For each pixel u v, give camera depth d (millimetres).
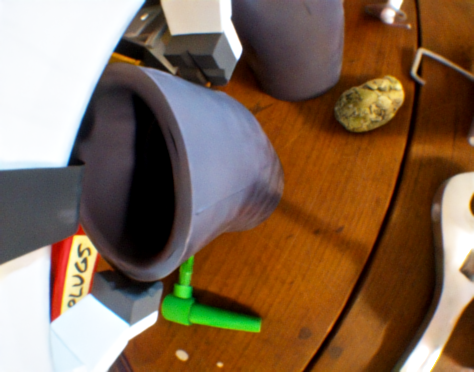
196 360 124
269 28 74
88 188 69
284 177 122
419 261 89
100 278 55
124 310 51
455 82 87
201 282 131
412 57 100
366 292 97
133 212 81
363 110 98
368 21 114
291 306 110
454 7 80
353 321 96
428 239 88
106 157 75
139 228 76
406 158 100
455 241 72
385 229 99
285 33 75
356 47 116
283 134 126
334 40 81
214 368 118
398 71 104
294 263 113
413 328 82
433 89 94
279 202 121
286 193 120
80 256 146
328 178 113
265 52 88
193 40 53
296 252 114
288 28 72
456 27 83
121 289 54
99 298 54
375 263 98
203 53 51
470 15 73
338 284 103
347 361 92
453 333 70
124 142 80
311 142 119
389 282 93
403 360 76
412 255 91
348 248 104
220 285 126
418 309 84
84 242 147
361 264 101
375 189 103
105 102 56
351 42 117
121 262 59
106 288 54
